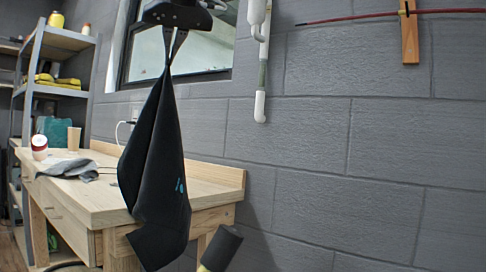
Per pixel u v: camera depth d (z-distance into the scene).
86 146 1.550
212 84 0.944
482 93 0.469
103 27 1.581
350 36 0.663
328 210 0.681
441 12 0.473
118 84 1.517
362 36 0.644
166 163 0.497
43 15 2.305
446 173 0.515
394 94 0.595
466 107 0.493
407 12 0.510
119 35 1.516
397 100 0.591
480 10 0.415
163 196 0.488
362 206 0.629
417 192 0.552
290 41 0.769
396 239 0.571
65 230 0.624
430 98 0.544
